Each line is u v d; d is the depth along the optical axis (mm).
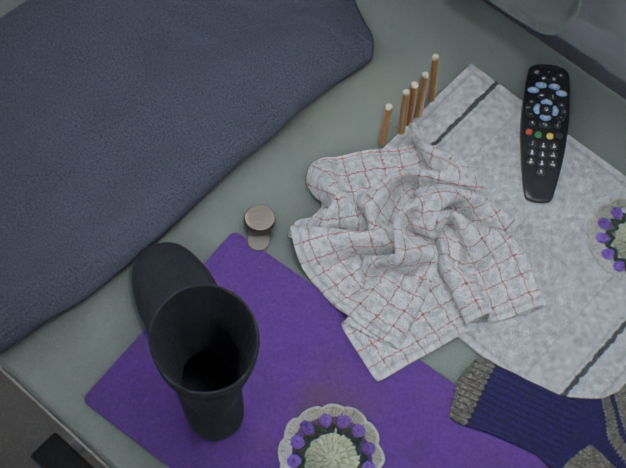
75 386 1575
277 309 1625
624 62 1832
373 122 1760
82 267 1608
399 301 1623
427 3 1854
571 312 1636
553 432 1556
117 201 1665
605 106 1784
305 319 1620
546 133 1724
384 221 1667
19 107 1730
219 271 1647
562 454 1544
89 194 1674
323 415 1557
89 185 1680
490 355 1606
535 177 1702
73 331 1607
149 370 1583
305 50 1763
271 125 1714
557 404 1572
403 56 1811
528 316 1632
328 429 1552
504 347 1612
